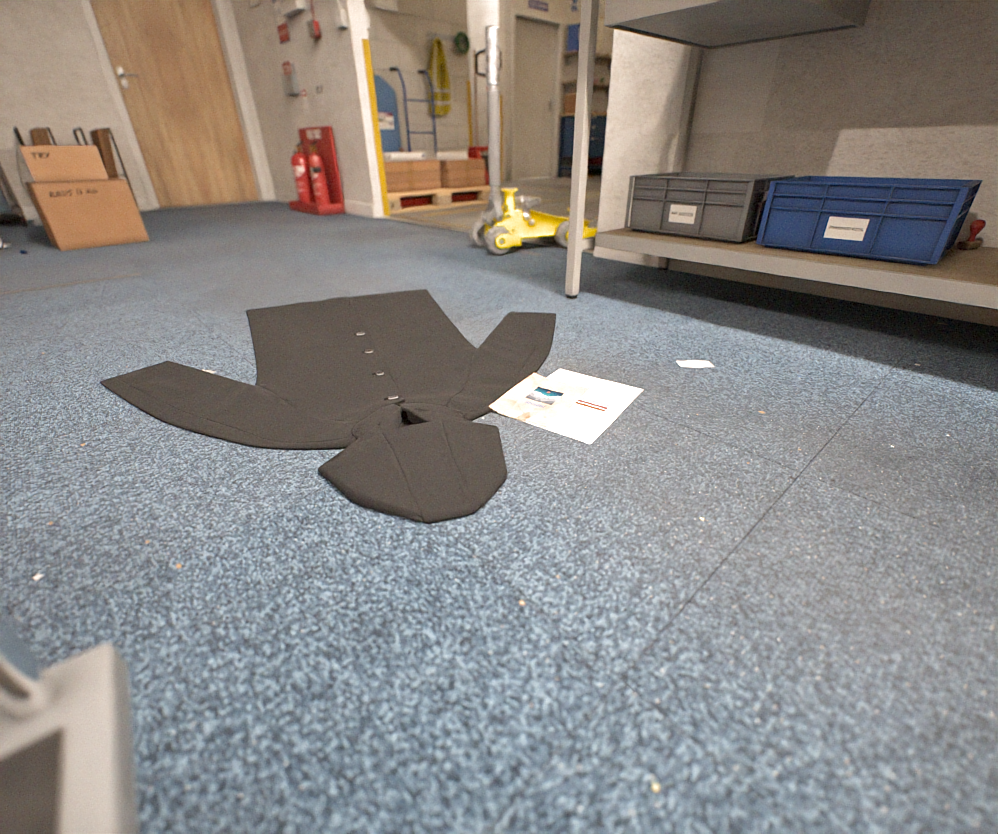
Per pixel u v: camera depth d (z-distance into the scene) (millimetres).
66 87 3704
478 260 2228
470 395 1001
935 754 412
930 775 399
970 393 998
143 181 4200
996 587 565
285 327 1397
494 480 728
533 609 547
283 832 371
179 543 646
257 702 458
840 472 766
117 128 3979
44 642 518
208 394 1021
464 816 378
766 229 1310
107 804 259
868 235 1160
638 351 1224
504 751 419
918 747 417
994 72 1209
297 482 760
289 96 3982
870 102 1397
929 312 1450
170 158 4338
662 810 380
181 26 4075
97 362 1205
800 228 1254
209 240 2820
